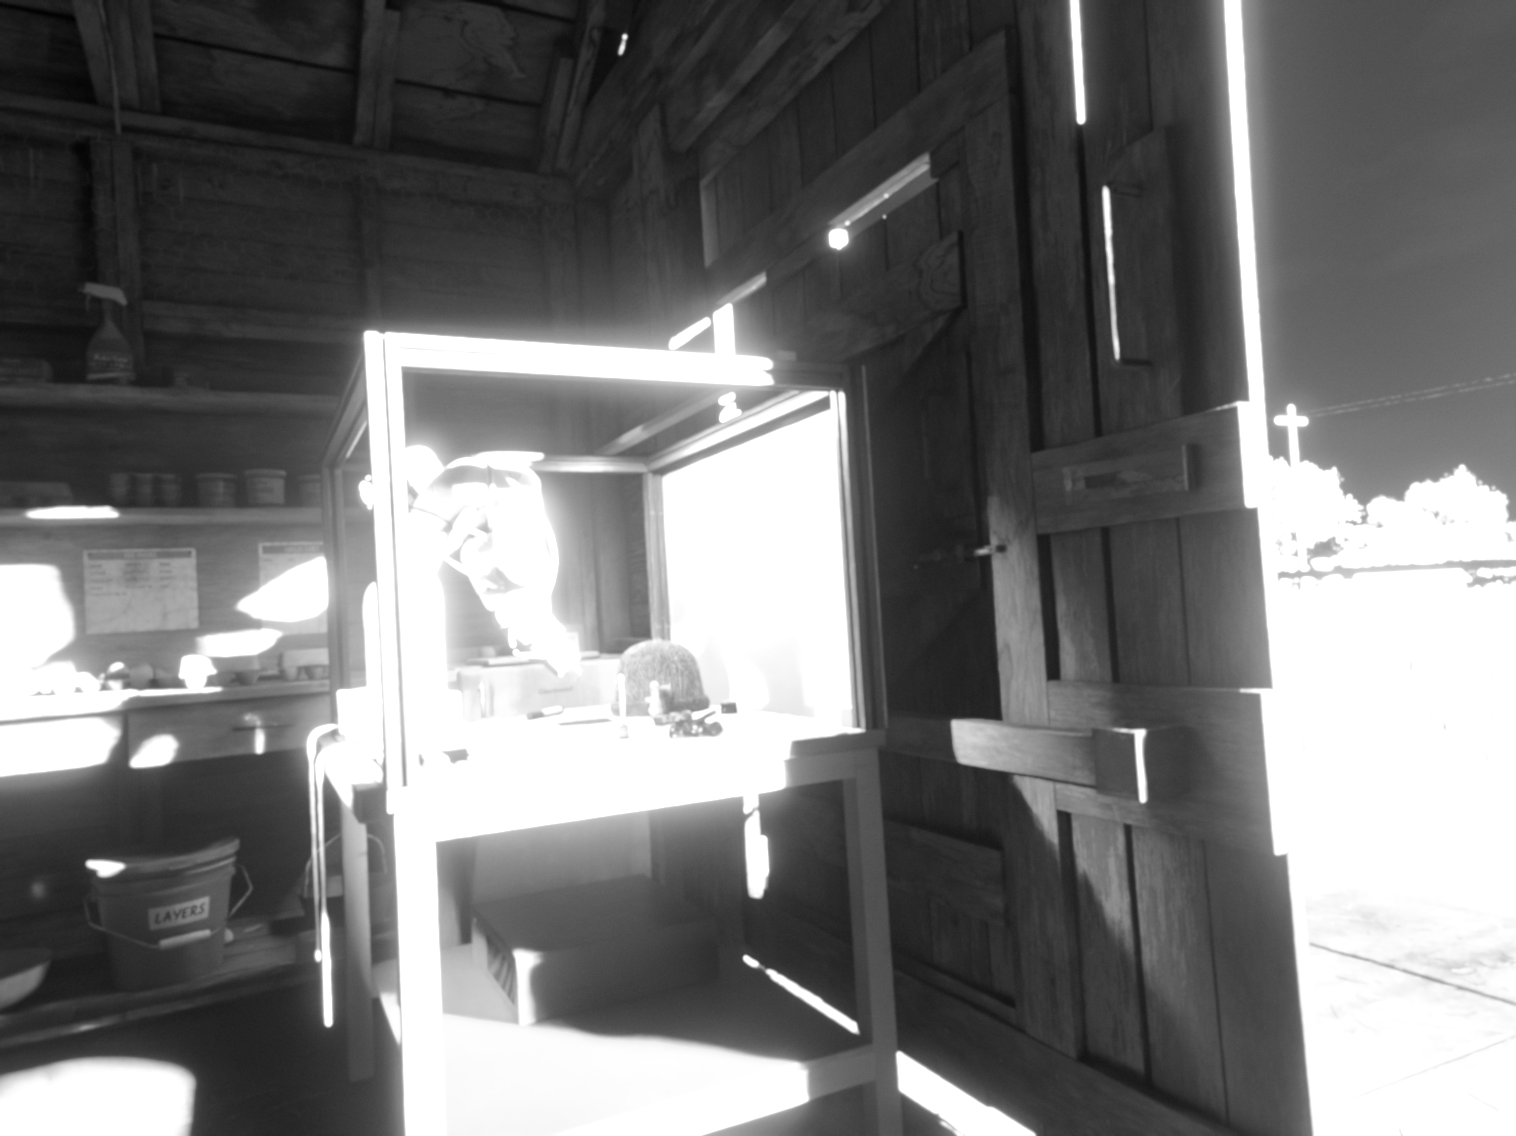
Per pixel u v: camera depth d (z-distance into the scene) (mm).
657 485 2536
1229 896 1362
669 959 1945
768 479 2032
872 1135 1672
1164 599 1434
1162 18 1408
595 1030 1775
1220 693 1331
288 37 2780
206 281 2853
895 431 1994
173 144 2758
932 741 1754
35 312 2604
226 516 2566
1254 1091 1344
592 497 3312
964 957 1866
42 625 2555
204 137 2782
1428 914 2873
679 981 1952
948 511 1817
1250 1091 1349
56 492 2451
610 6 2959
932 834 1897
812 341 2217
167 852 2330
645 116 2690
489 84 3036
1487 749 5724
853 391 1711
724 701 2071
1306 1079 1278
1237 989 1358
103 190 2682
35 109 2628
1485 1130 1770
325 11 2756
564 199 3233
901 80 1938
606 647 3139
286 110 2925
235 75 2814
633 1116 1477
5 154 2671
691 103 2482
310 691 2257
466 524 1773
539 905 2149
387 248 3072
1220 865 1372
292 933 2572
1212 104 1342
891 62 1965
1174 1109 1433
